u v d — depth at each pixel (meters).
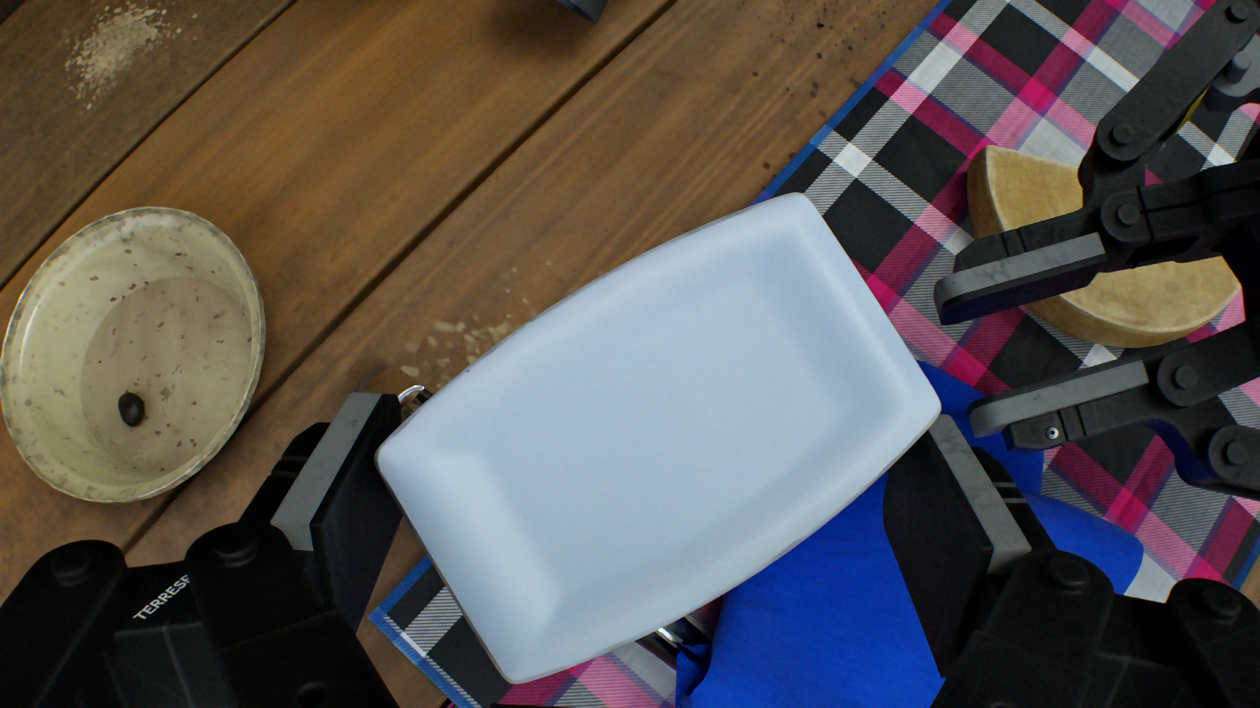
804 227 0.118
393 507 0.132
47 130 0.397
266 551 0.092
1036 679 0.071
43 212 0.383
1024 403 0.171
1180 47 0.172
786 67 0.395
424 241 0.373
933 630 0.113
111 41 0.410
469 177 0.382
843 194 0.373
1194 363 0.161
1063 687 0.070
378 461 0.115
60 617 0.079
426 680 0.322
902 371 0.116
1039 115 0.384
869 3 0.406
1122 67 0.393
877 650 0.303
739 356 0.119
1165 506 0.332
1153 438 0.340
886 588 0.302
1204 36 0.170
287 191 0.381
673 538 0.116
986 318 0.356
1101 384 0.167
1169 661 0.085
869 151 0.379
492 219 0.375
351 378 0.318
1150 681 0.086
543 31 0.403
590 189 0.378
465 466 0.116
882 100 0.387
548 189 0.379
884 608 0.304
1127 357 0.166
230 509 0.341
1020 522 0.110
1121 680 0.087
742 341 0.119
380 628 0.325
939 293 0.185
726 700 0.271
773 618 0.306
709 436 0.117
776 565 0.317
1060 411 0.172
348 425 0.120
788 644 0.301
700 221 0.373
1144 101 0.173
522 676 0.112
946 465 0.116
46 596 0.082
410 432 0.115
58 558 0.085
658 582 0.114
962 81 0.389
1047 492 0.335
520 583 0.114
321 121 0.391
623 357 0.119
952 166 0.377
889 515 0.136
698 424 0.118
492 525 0.115
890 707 0.298
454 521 0.114
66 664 0.074
